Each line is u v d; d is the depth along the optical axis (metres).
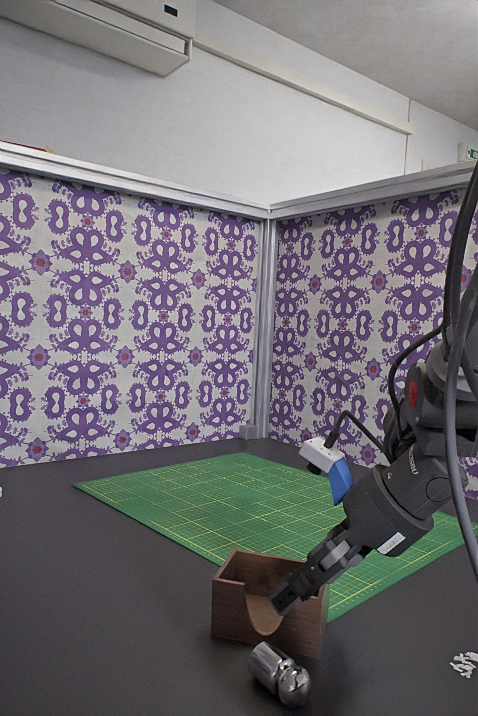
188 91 2.058
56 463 1.156
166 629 0.557
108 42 1.757
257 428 1.491
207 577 0.673
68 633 0.542
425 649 0.543
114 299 1.232
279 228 1.475
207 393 1.419
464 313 0.267
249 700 0.458
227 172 2.199
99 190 1.188
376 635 0.564
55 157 1.084
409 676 0.500
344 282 1.294
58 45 1.752
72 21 1.643
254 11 2.145
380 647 0.543
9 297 1.089
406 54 2.425
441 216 1.093
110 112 1.877
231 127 2.192
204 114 2.109
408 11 2.100
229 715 0.440
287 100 2.362
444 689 0.484
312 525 0.858
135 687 0.468
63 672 0.483
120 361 1.254
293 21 2.202
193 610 0.595
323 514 0.910
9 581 0.642
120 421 1.267
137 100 1.934
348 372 1.287
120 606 0.597
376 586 0.665
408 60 2.478
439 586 0.678
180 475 1.100
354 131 2.639
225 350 1.445
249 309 1.485
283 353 1.466
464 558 0.766
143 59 1.859
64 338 1.167
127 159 1.929
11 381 1.105
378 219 1.215
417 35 2.267
